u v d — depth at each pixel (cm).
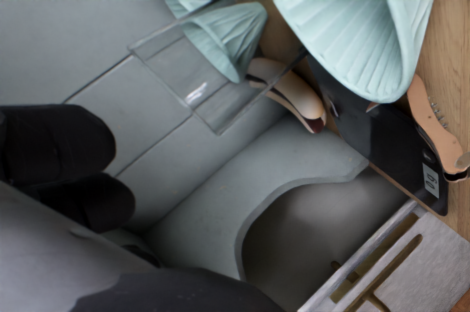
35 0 29.9
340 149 58.1
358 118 41.8
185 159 51.6
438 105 31.0
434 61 26.6
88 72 36.2
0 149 8.4
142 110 42.8
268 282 95.5
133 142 44.3
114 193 12.9
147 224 53.2
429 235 72.3
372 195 110.2
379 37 20.0
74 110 10.2
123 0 34.7
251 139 58.7
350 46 20.5
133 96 41.1
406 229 62.8
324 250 108.6
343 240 114.1
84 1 32.5
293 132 59.7
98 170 11.1
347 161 57.2
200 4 33.4
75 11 32.4
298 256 99.2
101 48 35.8
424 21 16.2
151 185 49.9
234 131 55.2
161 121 45.5
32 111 9.3
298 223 89.5
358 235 120.2
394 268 67.3
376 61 20.2
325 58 20.9
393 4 12.8
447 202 43.8
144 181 48.7
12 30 29.9
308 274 110.2
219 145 54.7
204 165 54.8
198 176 55.2
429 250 83.0
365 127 42.5
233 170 57.4
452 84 27.3
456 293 140.5
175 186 53.1
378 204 117.2
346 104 40.9
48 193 11.3
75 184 12.0
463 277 133.5
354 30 20.3
